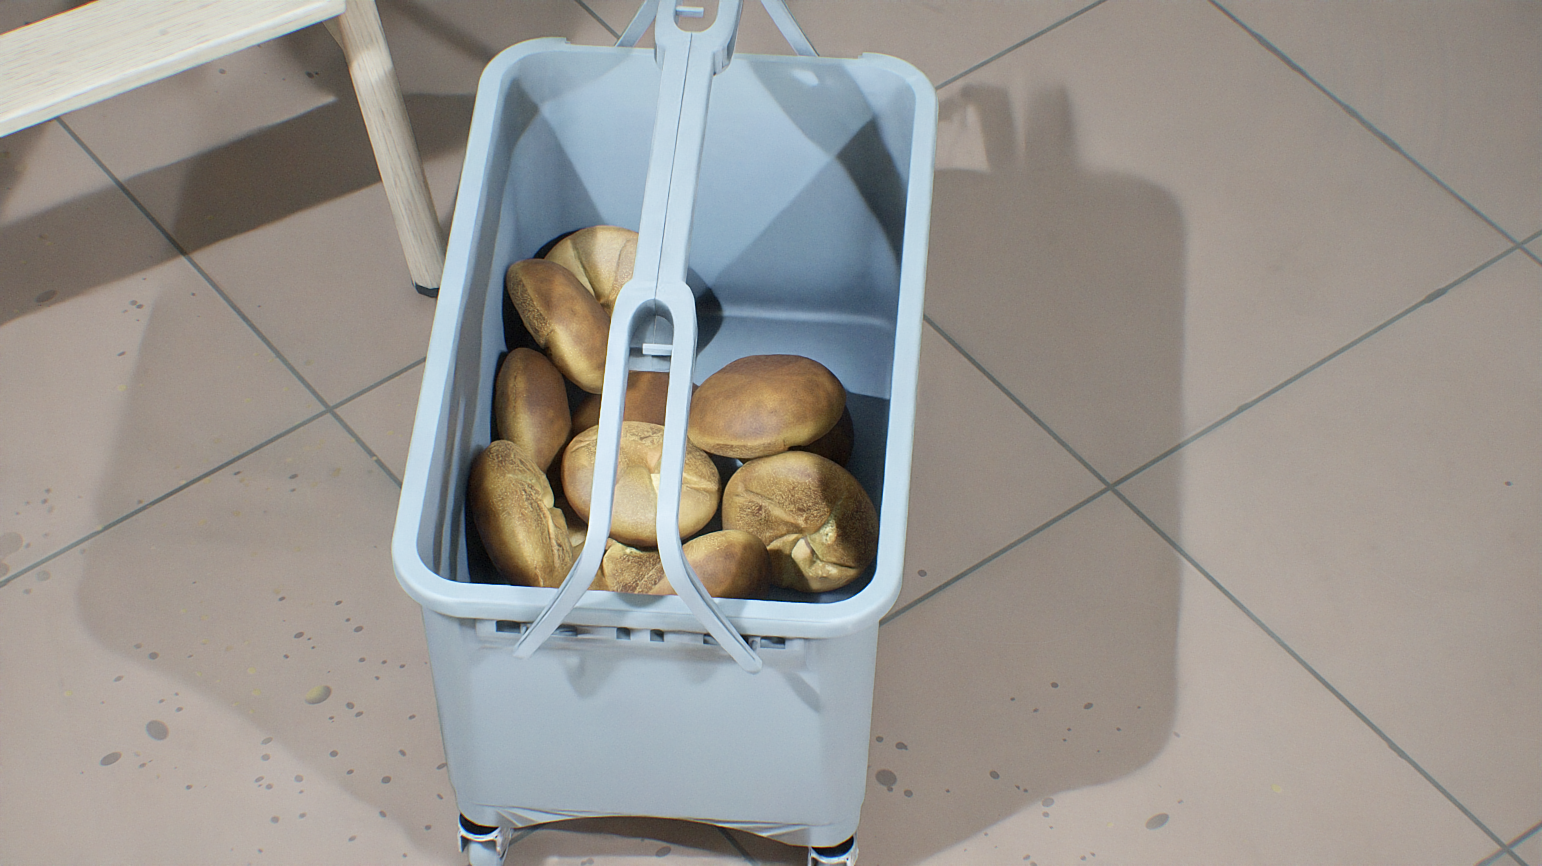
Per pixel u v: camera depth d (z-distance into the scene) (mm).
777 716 2487
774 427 2642
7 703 2772
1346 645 2794
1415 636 2799
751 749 2517
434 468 2493
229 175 3120
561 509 2702
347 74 3196
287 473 2912
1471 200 3088
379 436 2935
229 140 3147
